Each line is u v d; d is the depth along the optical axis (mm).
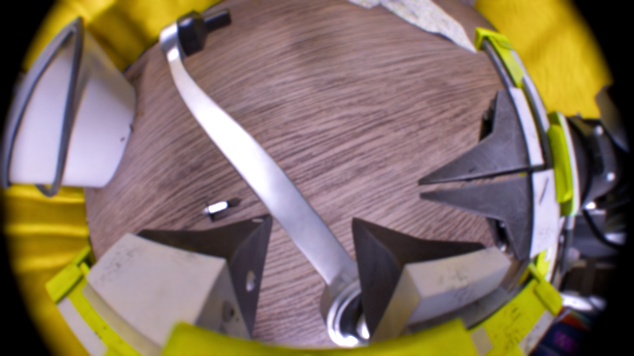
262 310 191
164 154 218
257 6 256
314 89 224
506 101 52
